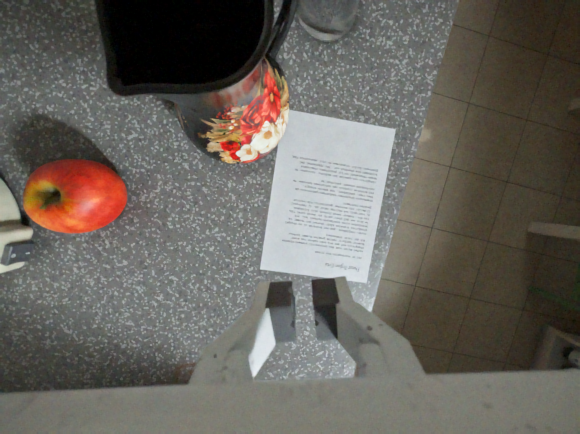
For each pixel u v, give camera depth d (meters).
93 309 0.248
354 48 0.239
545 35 1.151
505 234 1.243
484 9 1.120
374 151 0.251
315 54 0.237
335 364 0.273
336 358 0.272
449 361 1.297
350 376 0.276
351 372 0.275
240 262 0.254
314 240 0.256
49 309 0.245
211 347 0.067
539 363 1.298
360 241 0.260
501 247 1.249
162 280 0.250
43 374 0.252
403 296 1.241
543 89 1.177
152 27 0.113
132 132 0.233
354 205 0.255
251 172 0.245
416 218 1.202
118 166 0.236
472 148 1.184
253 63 0.093
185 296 0.253
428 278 1.239
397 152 0.253
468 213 1.217
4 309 0.243
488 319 1.286
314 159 0.247
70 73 0.225
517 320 1.298
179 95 0.103
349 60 0.240
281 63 0.236
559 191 1.238
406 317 1.254
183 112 0.158
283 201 0.250
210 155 0.193
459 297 1.262
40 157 0.230
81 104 0.228
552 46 1.159
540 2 1.133
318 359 0.271
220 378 0.058
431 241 1.220
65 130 0.229
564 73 1.176
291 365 0.269
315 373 0.272
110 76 0.091
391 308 1.243
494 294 1.274
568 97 1.190
